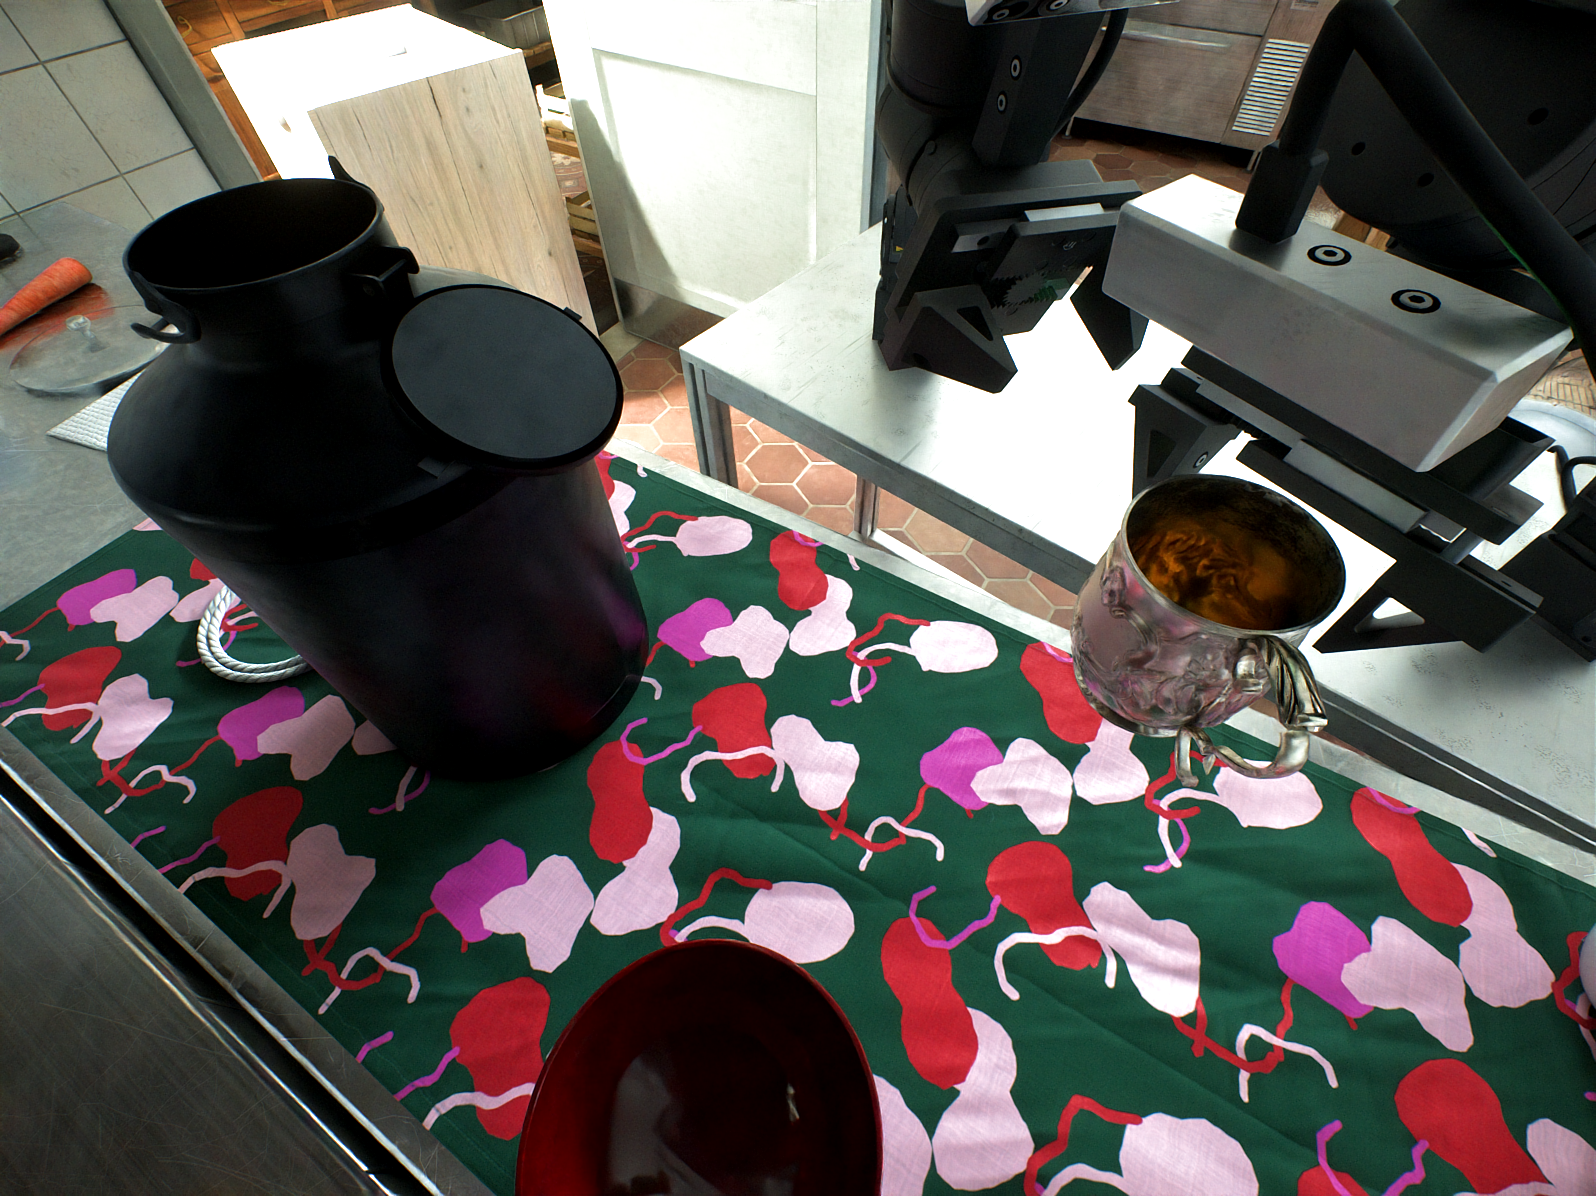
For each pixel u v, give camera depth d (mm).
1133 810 472
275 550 296
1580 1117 369
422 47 1805
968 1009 403
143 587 604
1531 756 553
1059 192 309
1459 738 563
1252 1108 373
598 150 1942
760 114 1611
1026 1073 384
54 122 1045
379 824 474
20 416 752
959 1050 391
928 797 480
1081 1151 364
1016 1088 380
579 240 2628
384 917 438
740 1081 373
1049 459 771
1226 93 2912
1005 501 733
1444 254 187
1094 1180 356
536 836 468
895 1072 385
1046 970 415
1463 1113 371
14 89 1000
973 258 327
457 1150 368
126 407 319
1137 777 486
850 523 1855
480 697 410
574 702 463
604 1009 355
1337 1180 355
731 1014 379
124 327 823
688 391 961
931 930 429
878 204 1884
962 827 467
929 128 334
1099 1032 395
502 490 331
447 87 1665
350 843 467
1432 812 469
